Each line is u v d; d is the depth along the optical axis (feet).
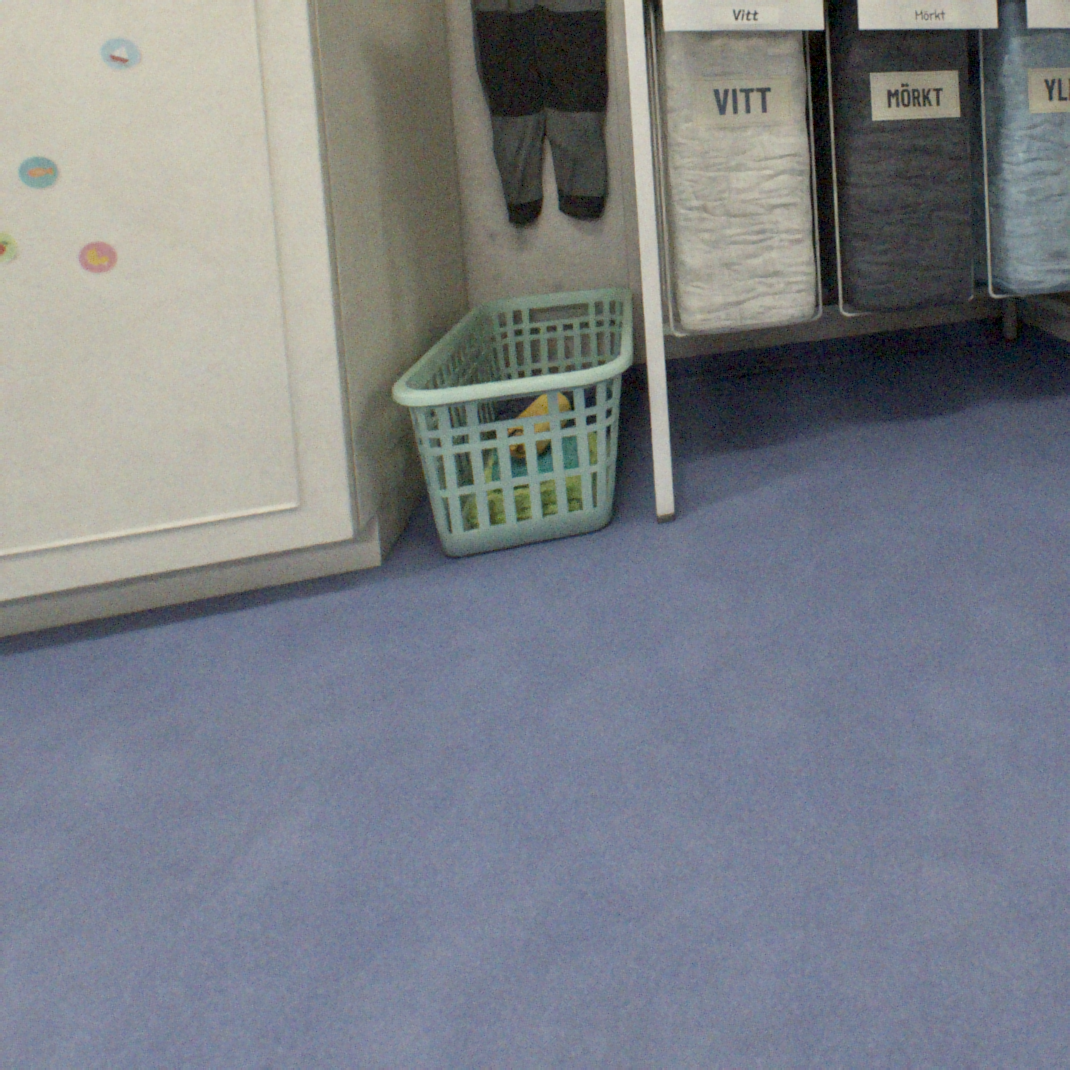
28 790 1.815
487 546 2.783
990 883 1.465
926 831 1.582
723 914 1.433
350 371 2.573
